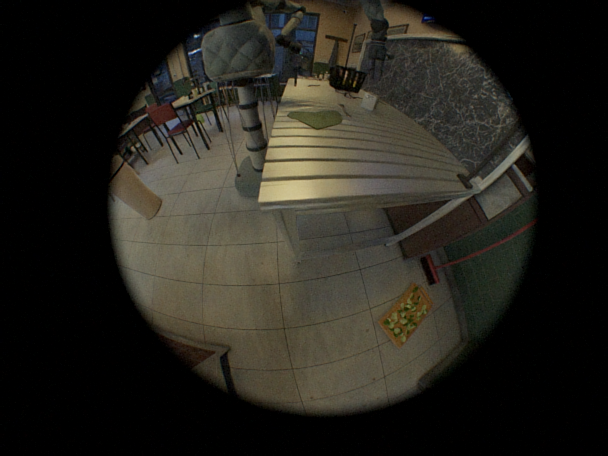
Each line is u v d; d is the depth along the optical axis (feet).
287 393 0.965
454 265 2.653
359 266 2.885
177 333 1.076
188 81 4.933
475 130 1.004
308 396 0.970
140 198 1.825
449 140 1.470
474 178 1.179
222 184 3.632
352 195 0.604
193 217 2.819
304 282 2.523
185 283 1.853
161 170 3.502
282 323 1.957
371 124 1.266
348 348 1.771
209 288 1.996
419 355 1.530
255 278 2.386
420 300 2.421
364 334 1.971
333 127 1.031
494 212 1.032
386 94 2.620
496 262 1.429
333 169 0.692
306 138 0.850
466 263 2.279
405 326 2.038
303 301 2.290
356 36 4.998
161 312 1.167
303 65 7.043
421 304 2.356
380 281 2.712
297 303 2.248
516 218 1.072
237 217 3.112
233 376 0.957
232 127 5.926
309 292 2.416
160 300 1.326
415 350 1.636
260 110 7.766
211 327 1.515
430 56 1.121
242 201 3.411
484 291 1.530
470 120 1.027
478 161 1.077
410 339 1.840
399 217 3.276
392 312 2.186
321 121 1.042
